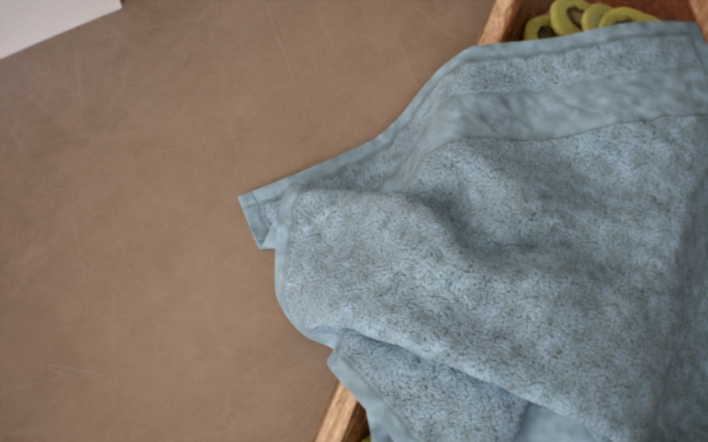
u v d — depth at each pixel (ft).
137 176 2.017
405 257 1.657
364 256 1.724
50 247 1.958
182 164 2.024
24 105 2.103
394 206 1.731
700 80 1.854
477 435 1.557
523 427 1.603
